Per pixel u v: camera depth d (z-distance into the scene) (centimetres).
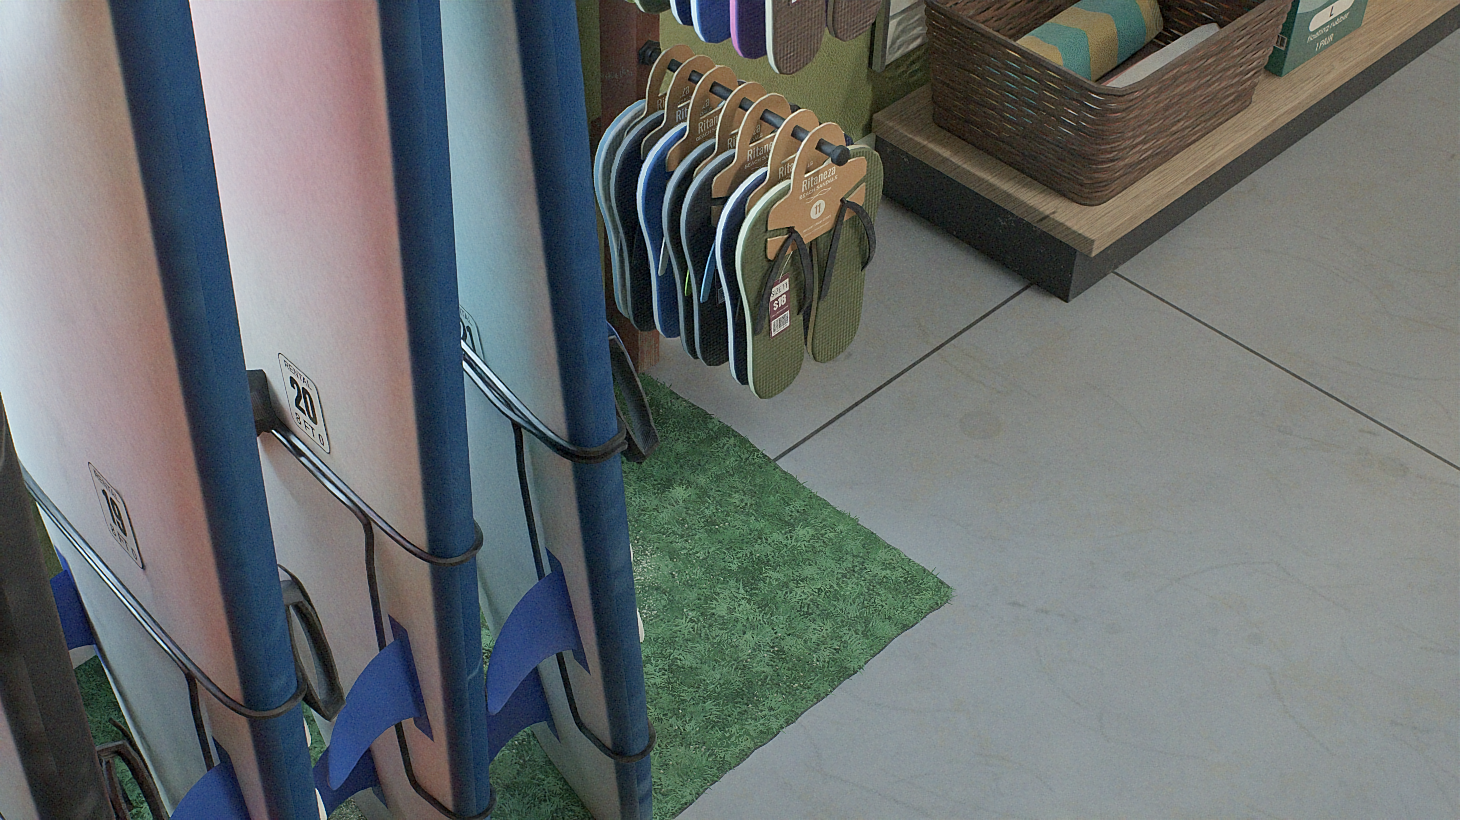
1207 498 252.2
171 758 180.8
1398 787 221.0
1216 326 276.0
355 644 183.1
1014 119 273.4
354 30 129.9
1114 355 271.2
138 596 161.0
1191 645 234.8
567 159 142.5
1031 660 232.6
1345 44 303.3
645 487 250.6
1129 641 235.0
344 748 172.9
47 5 118.4
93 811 140.1
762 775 219.9
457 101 148.9
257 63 142.9
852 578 240.8
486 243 156.1
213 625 147.0
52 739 133.3
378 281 142.9
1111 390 266.2
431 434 149.9
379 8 127.4
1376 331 276.1
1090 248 269.1
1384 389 267.6
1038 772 221.1
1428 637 236.6
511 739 222.4
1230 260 286.5
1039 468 255.3
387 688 172.9
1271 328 276.0
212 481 135.3
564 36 136.9
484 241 156.3
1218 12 291.6
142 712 182.1
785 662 231.2
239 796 163.6
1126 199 274.5
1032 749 223.4
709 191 225.4
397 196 136.3
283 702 151.7
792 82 272.5
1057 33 287.1
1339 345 273.8
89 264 132.2
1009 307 277.9
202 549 141.0
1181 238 289.9
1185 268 285.0
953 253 286.1
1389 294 281.9
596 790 203.1
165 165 119.3
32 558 125.9
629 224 236.2
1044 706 227.8
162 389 132.2
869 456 256.1
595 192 254.2
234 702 151.4
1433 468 257.1
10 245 146.3
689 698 226.9
